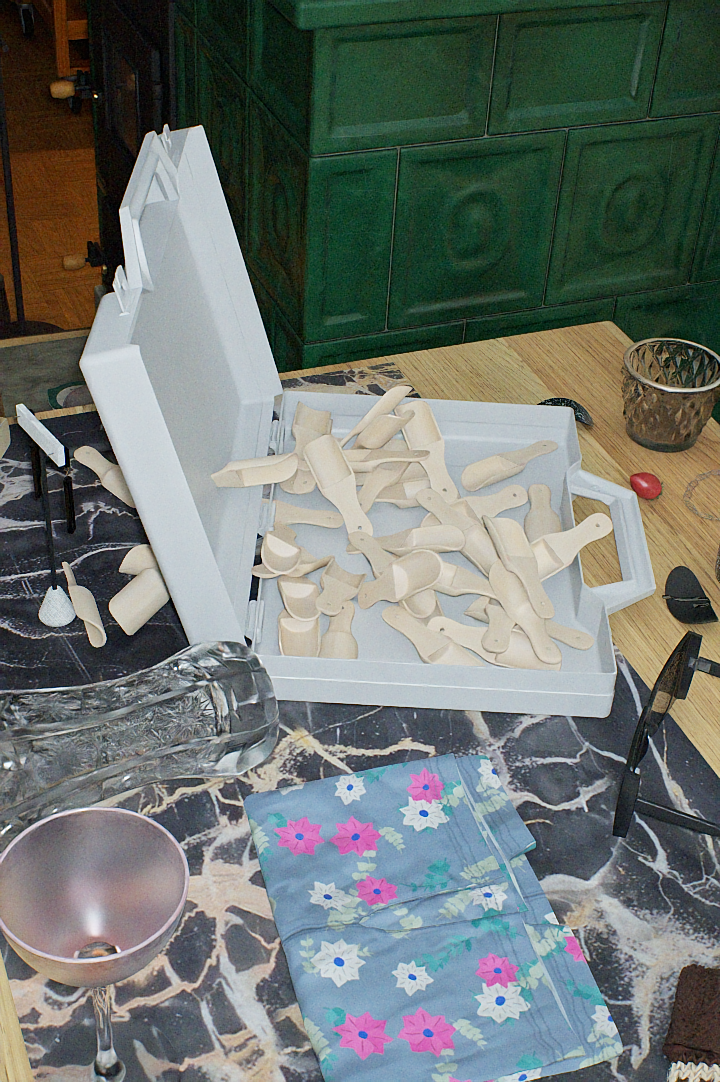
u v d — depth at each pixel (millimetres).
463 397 1356
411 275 1658
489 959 856
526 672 1008
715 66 1646
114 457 1250
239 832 933
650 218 1735
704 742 1019
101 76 2231
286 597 1081
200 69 1820
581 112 1608
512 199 1646
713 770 997
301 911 869
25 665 1043
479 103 1553
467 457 1274
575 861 929
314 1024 814
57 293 3022
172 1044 811
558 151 1626
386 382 1367
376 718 1020
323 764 983
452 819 940
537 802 966
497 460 1256
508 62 1538
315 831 925
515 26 1519
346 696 1024
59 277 3077
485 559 1152
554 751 1004
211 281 1209
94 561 1139
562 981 852
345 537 1175
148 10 1970
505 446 1290
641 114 1639
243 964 855
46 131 3669
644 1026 836
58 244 3193
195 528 938
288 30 1524
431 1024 820
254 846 925
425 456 1176
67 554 1143
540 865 925
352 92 1498
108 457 1249
